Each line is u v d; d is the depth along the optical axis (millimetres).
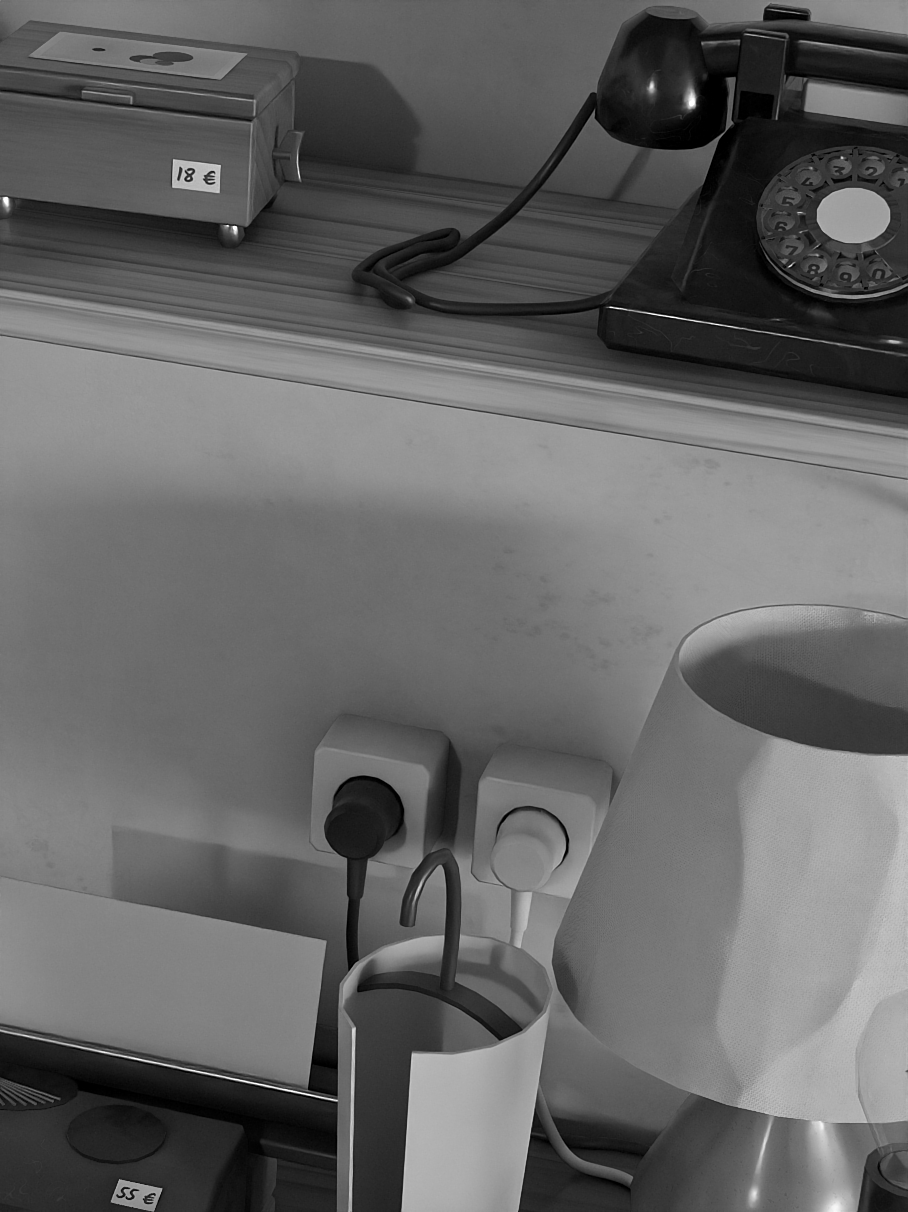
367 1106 1420
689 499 1540
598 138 1478
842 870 1308
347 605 1614
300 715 1647
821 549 1533
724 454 1526
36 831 1721
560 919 1656
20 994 1517
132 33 1418
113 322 1293
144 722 1674
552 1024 1684
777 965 1319
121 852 1711
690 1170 1449
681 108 1331
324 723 1645
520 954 1403
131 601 1646
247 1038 1493
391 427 1566
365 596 1609
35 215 1397
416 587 1599
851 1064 1324
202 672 1652
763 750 1311
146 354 1295
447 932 1351
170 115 1346
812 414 1232
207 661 1649
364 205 1447
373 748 1605
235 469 1599
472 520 1575
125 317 1291
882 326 1244
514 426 1549
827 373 1244
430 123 1497
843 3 1422
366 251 1383
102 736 1684
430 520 1582
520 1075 1351
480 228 1427
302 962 1481
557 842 1579
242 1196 1502
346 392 1565
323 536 1601
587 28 1458
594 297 1309
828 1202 1430
